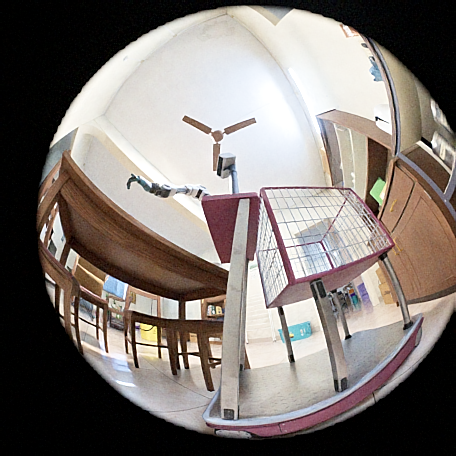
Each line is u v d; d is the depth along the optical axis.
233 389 0.114
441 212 0.146
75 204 0.151
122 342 0.546
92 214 0.226
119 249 0.444
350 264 0.318
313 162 2.519
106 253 0.450
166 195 0.685
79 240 0.318
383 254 0.353
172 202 2.320
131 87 0.681
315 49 0.367
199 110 1.507
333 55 0.315
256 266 2.960
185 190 0.866
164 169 2.100
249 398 0.141
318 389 0.123
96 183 1.622
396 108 0.167
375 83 0.273
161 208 2.734
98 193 0.231
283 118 1.810
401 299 0.223
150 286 0.786
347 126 0.724
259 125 1.875
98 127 0.697
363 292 2.998
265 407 0.090
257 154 2.275
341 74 0.476
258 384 0.236
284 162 2.464
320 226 4.292
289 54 0.668
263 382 0.250
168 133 1.641
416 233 0.366
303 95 1.278
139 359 0.376
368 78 0.286
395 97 0.127
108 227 0.286
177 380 0.299
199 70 0.967
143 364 0.327
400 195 0.444
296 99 1.545
